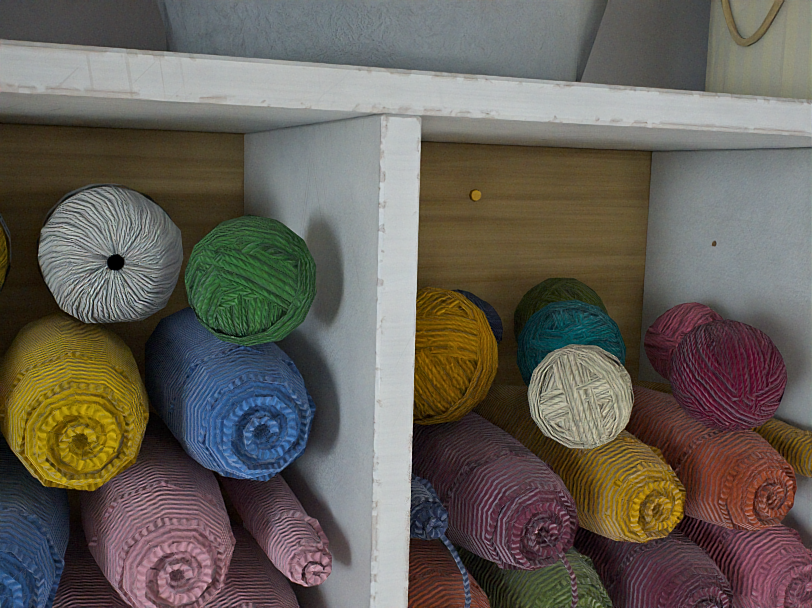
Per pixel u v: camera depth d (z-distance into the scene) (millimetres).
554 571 514
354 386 427
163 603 408
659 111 434
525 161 708
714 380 508
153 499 420
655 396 615
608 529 511
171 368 461
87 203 444
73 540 522
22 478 432
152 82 347
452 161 685
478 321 514
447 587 485
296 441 425
